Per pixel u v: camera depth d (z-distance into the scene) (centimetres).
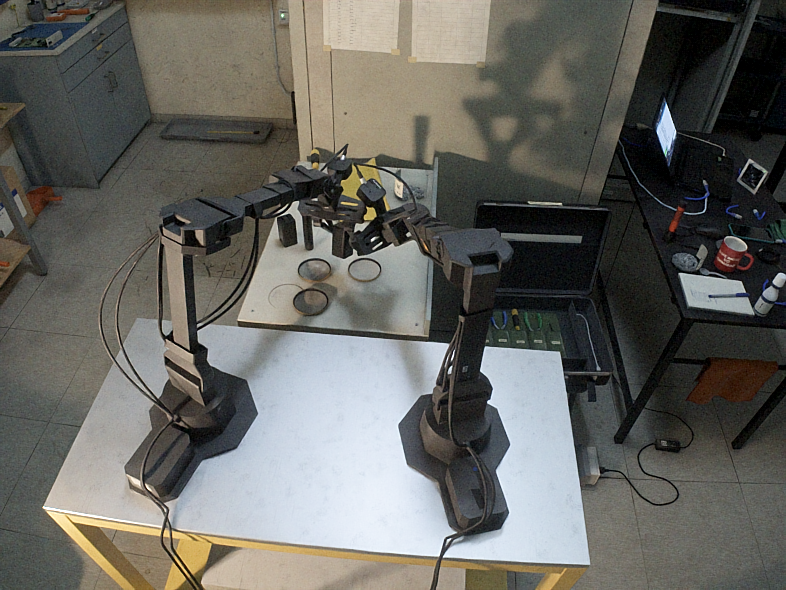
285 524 95.9
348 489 101.1
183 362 98.6
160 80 363.2
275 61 347.3
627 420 203.4
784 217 197.8
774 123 398.4
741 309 160.3
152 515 95.8
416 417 111.5
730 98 412.8
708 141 236.8
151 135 372.3
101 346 240.7
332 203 119.6
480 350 91.0
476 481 97.1
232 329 127.8
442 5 147.8
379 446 107.7
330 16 152.4
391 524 96.6
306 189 110.7
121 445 105.4
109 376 117.0
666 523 189.9
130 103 348.7
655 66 335.2
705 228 185.9
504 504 94.1
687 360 178.5
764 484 200.1
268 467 103.7
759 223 194.1
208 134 373.1
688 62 321.4
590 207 177.0
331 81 166.3
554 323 194.3
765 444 212.9
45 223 301.8
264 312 132.6
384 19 151.8
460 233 84.1
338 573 146.8
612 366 173.3
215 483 100.9
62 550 176.5
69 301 259.5
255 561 148.2
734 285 167.9
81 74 292.0
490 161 180.2
